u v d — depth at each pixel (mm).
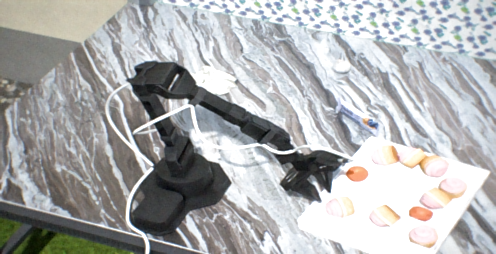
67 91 2382
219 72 2390
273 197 2028
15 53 3361
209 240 1924
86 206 2020
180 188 1985
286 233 1936
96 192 2057
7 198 2048
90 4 2969
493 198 2011
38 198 2046
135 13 2700
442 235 1917
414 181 2057
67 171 2119
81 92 2377
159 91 1732
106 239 1954
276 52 2511
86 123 2267
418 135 2197
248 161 2132
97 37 2596
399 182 2055
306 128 2230
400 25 2466
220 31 2608
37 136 2229
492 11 2315
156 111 1840
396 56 2479
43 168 2130
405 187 2041
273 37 2574
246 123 1788
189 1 2696
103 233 1953
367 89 2357
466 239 1911
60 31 3149
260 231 1942
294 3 2543
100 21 3023
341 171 2058
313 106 2303
